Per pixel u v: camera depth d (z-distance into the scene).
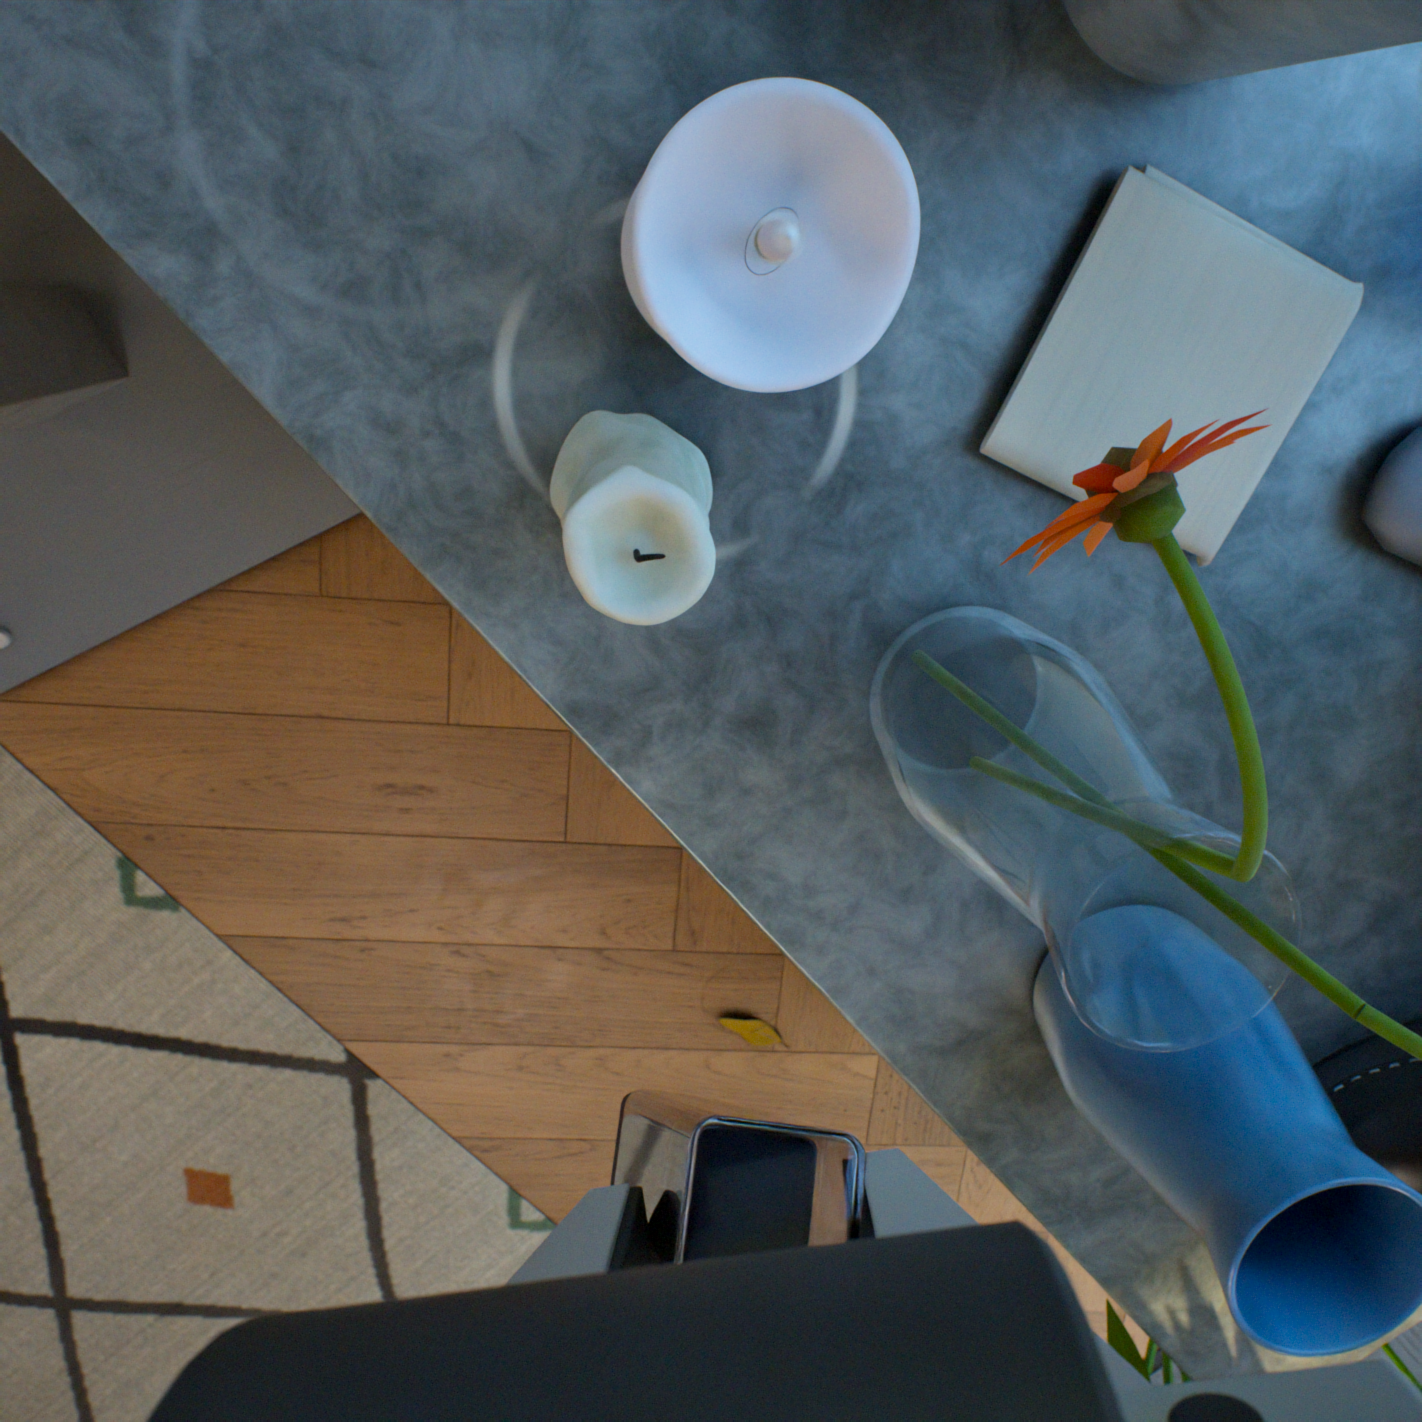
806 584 0.486
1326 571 0.502
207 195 0.424
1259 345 0.458
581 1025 1.558
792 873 0.526
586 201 0.435
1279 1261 0.437
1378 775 0.535
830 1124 1.638
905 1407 0.060
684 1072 1.593
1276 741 0.525
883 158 0.320
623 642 0.487
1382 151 0.452
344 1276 1.645
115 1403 1.682
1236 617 0.506
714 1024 1.574
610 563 0.368
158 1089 1.531
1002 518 0.484
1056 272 0.456
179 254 0.429
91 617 1.331
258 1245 1.618
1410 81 0.445
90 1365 1.658
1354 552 0.501
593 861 1.486
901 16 0.424
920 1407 0.060
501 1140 1.603
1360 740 0.529
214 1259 1.619
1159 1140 0.446
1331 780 0.534
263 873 1.456
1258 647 0.511
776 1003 1.571
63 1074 1.513
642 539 0.367
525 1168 1.620
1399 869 0.551
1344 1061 0.572
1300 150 0.449
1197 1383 0.088
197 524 1.309
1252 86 0.441
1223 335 0.455
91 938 1.458
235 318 0.437
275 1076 1.539
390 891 1.477
